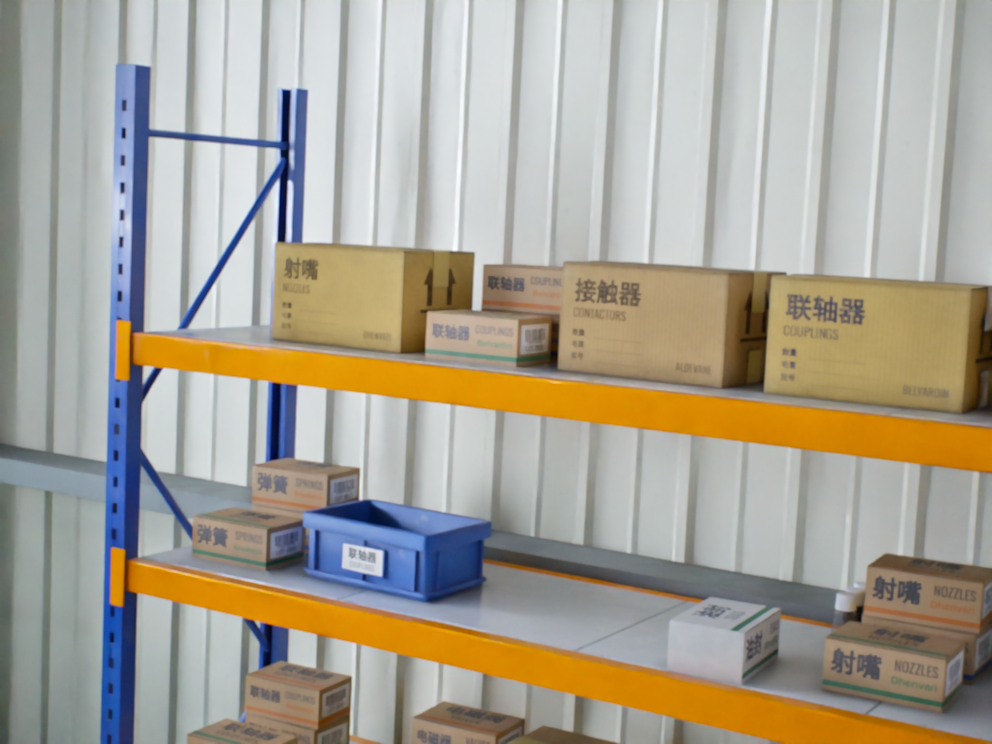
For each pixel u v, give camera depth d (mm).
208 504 3484
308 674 3148
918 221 2768
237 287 3618
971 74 2703
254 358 2714
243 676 3670
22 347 4016
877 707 2230
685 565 3011
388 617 2596
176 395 3719
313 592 2733
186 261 3690
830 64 2823
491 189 3235
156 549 3808
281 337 2845
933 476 2781
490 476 3261
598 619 2644
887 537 2833
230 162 3606
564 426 3177
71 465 3782
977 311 2216
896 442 2119
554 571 3017
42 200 3944
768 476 2948
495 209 3233
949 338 2198
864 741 2169
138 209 2855
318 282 2790
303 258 2805
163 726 3810
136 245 2860
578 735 2799
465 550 2785
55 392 3962
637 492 3096
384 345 2715
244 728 3043
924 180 2757
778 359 2332
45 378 3955
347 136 3423
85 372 3900
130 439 2894
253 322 3583
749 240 2939
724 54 2943
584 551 3093
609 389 2348
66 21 3859
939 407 2212
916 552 2795
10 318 4033
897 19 2765
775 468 2940
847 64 2818
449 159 3285
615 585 2899
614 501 3127
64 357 3936
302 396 3536
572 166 3130
